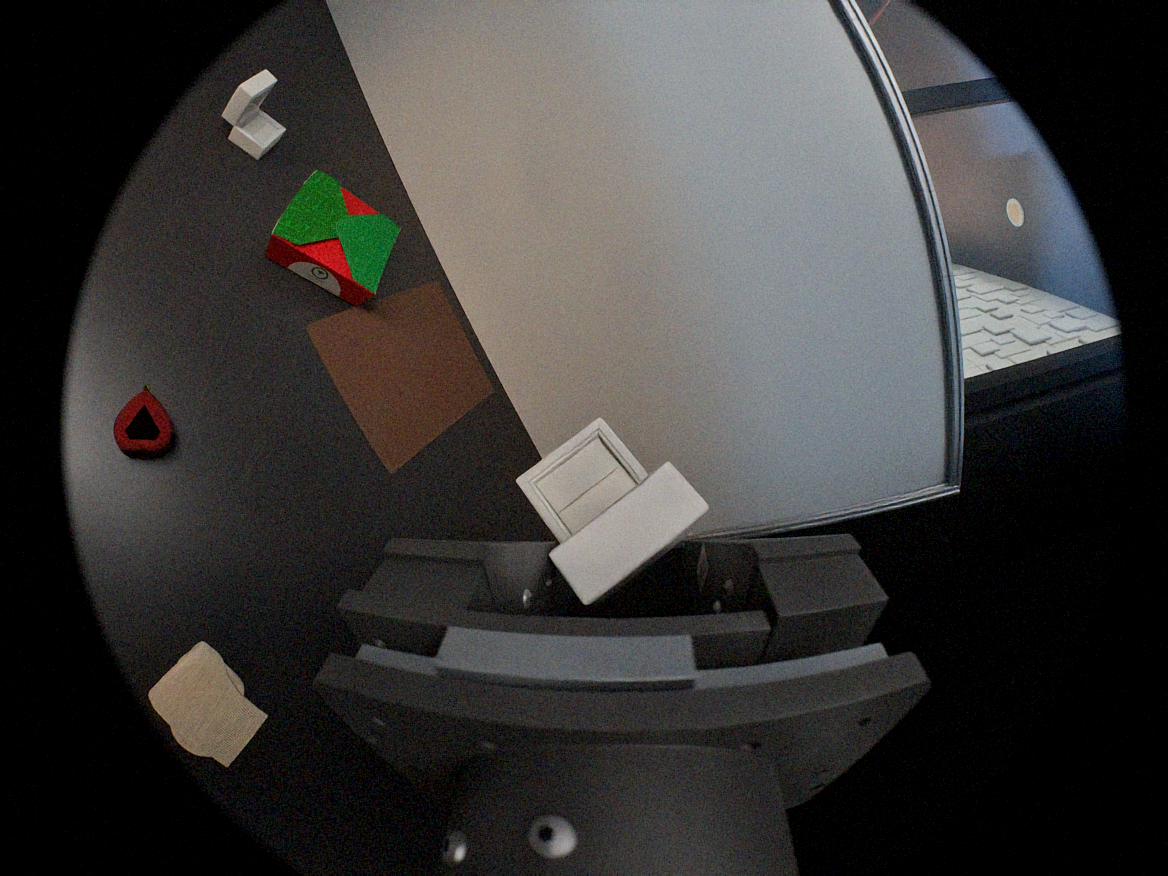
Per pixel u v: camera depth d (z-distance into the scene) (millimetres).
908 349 450
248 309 322
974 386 521
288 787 216
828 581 66
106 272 168
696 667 59
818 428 559
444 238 599
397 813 299
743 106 373
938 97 311
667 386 612
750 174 419
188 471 245
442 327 602
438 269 620
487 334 670
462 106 469
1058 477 453
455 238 594
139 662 151
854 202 388
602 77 402
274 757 222
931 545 642
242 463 299
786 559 72
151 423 198
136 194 184
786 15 281
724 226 466
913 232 373
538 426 735
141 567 181
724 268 494
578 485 216
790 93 343
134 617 162
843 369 502
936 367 443
